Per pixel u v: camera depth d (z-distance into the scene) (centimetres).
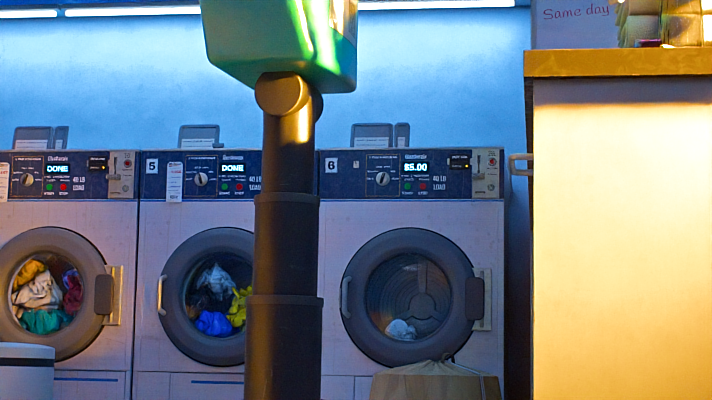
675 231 203.3
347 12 239.8
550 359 203.6
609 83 208.0
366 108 722.6
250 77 239.4
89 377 539.9
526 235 699.7
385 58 724.8
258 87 234.8
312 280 232.8
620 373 201.7
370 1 704.9
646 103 206.7
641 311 202.4
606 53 207.1
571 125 208.0
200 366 533.6
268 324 228.3
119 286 541.3
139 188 549.9
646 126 206.2
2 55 760.0
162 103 741.1
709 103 205.2
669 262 202.8
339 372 524.6
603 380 201.9
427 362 392.8
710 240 202.3
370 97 723.1
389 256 523.1
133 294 542.2
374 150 534.7
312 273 232.9
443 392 376.7
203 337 530.1
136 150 549.9
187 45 743.5
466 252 523.3
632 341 202.0
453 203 526.8
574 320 203.8
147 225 545.1
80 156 553.8
